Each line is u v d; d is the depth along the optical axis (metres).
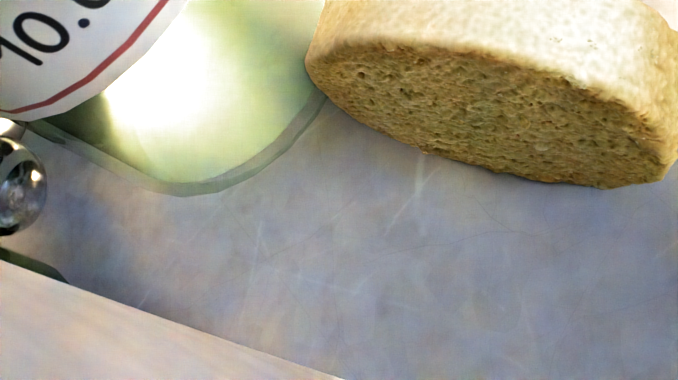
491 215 0.147
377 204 0.159
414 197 0.155
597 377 0.129
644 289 0.129
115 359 0.059
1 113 0.146
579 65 0.098
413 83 0.116
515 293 0.140
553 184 0.143
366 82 0.122
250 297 0.166
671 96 0.105
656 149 0.109
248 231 0.172
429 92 0.117
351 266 0.157
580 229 0.138
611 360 0.128
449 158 0.146
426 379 0.143
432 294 0.147
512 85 0.106
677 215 0.130
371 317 0.152
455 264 0.147
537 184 0.144
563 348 0.133
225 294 0.170
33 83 0.133
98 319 0.066
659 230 0.131
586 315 0.133
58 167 0.209
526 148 0.127
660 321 0.126
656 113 0.102
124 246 0.188
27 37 0.124
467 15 0.101
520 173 0.141
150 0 0.130
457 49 0.101
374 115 0.136
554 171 0.133
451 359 0.142
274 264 0.166
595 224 0.137
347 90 0.129
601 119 0.107
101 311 0.069
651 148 0.110
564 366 0.132
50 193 0.207
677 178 0.132
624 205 0.135
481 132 0.126
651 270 0.130
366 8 0.109
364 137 0.165
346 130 0.168
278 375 0.085
